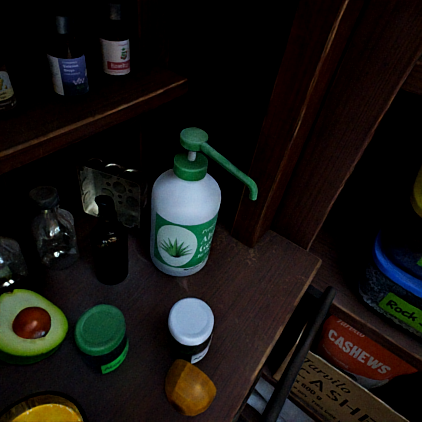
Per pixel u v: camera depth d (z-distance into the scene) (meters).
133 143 0.581
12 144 0.286
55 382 0.365
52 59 0.323
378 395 0.868
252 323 0.443
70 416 0.239
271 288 0.487
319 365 0.722
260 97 0.805
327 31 0.315
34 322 0.354
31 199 0.386
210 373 0.391
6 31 0.354
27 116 0.320
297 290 0.491
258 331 0.436
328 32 0.315
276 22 0.413
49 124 0.315
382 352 0.670
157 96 0.399
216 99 0.812
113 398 0.360
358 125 0.407
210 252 0.520
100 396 0.360
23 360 0.341
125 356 0.384
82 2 0.402
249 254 0.528
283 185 0.482
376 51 0.360
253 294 0.475
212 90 0.775
